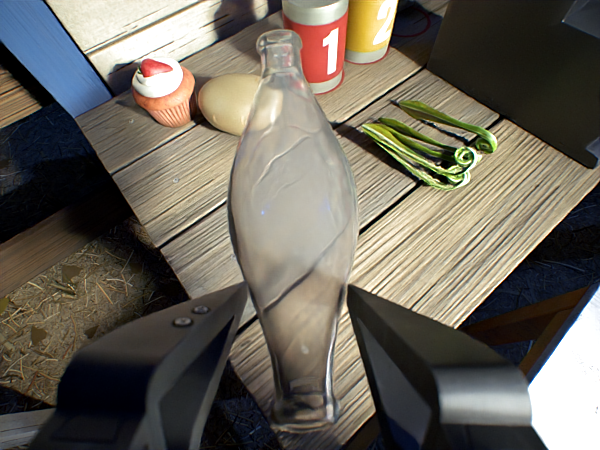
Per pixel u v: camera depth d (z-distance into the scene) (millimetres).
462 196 339
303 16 333
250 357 277
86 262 1195
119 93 462
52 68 372
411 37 465
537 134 366
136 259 1190
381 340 98
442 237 319
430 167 334
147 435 65
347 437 247
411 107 386
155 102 361
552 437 303
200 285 309
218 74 449
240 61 460
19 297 1146
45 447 58
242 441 912
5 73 511
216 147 388
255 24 499
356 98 414
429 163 333
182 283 311
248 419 936
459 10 350
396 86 428
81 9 367
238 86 345
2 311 1121
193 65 461
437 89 414
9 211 1320
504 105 376
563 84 315
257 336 285
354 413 254
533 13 299
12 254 750
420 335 84
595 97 301
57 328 1088
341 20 346
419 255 312
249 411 946
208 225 339
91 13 376
